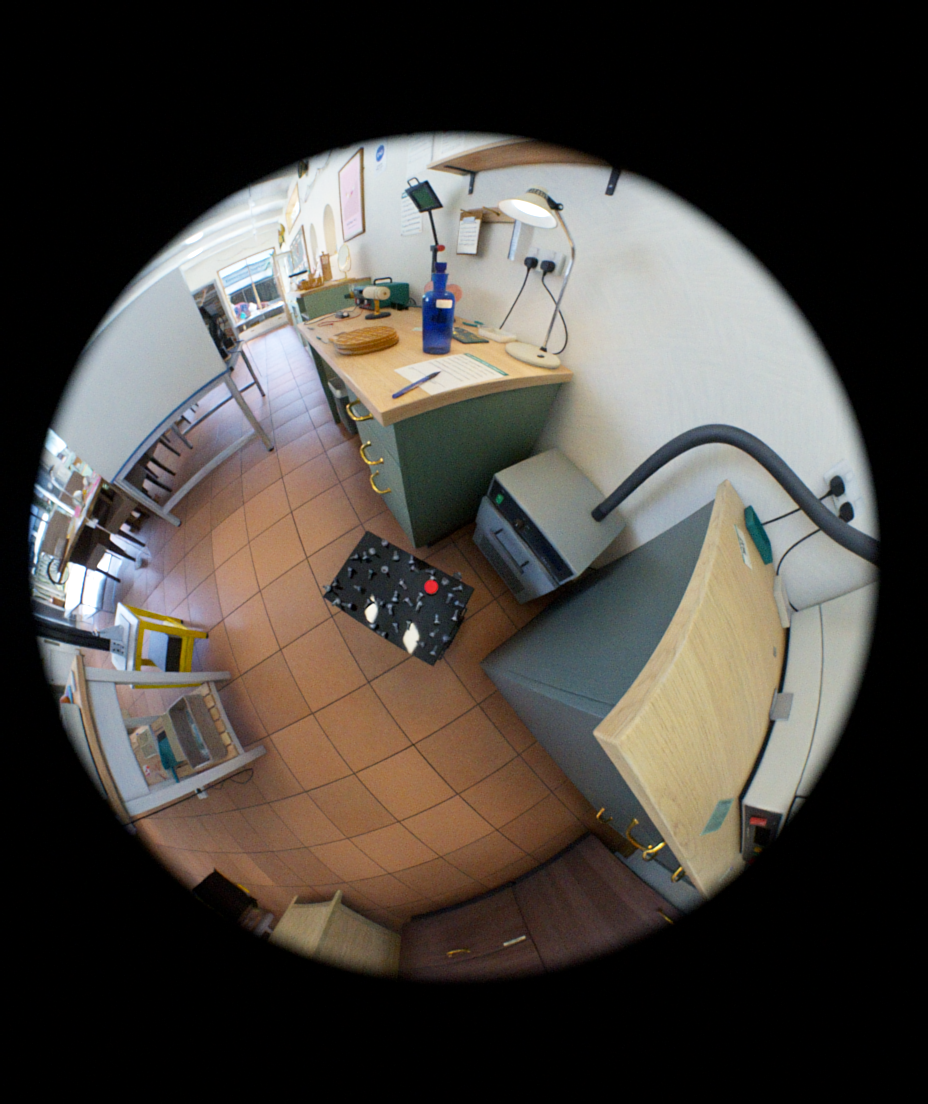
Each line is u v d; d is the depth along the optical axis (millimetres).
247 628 833
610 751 117
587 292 270
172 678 382
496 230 231
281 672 790
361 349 397
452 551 1063
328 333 510
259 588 913
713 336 126
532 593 754
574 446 663
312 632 876
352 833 521
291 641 849
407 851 509
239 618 842
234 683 720
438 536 988
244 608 864
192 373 433
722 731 96
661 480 454
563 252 207
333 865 391
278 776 584
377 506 1117
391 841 529
